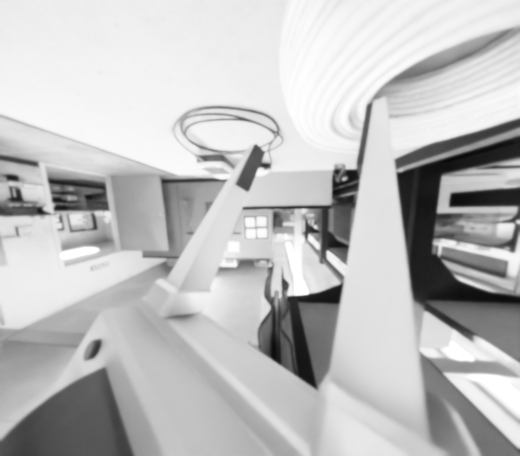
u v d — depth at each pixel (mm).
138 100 152
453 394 236
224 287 3157
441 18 51
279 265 4349
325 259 1236
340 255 1093
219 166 305
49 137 1531
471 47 105
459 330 356
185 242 3848
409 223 425
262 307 214
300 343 307
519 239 2639
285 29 77
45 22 89
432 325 637
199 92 143
